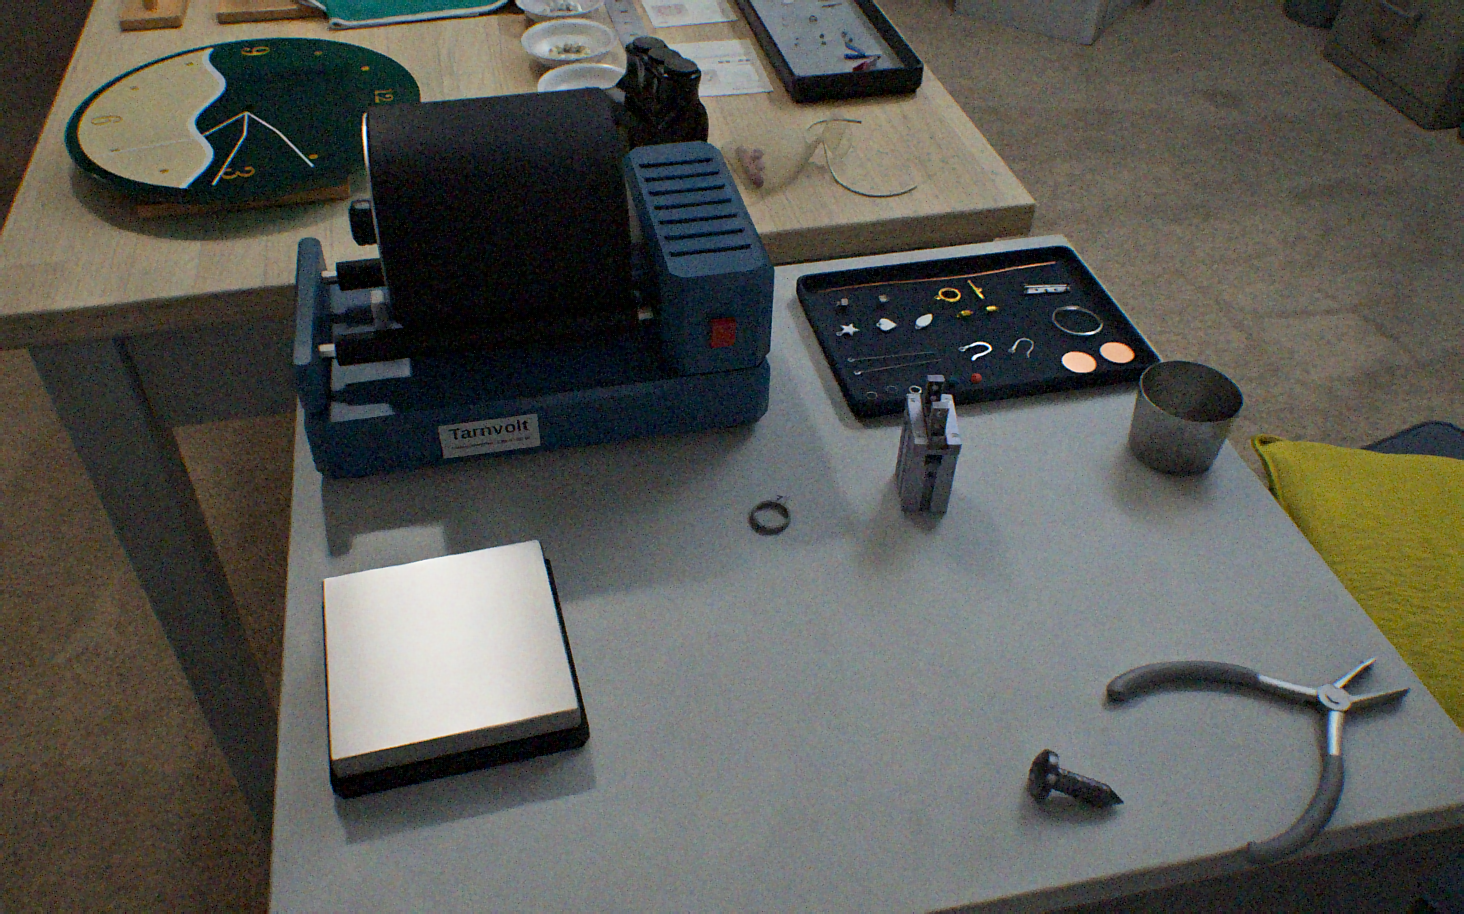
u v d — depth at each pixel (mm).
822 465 640
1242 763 506
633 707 525
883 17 1020
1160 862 472
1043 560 591
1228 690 533
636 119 842
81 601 1559
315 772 500
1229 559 592
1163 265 2154
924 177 867
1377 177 2392
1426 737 516
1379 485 982
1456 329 2017
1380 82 2642
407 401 609
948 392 668
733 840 478
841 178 865
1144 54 2811
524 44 983
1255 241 2215
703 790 495
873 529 606
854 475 635
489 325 615
